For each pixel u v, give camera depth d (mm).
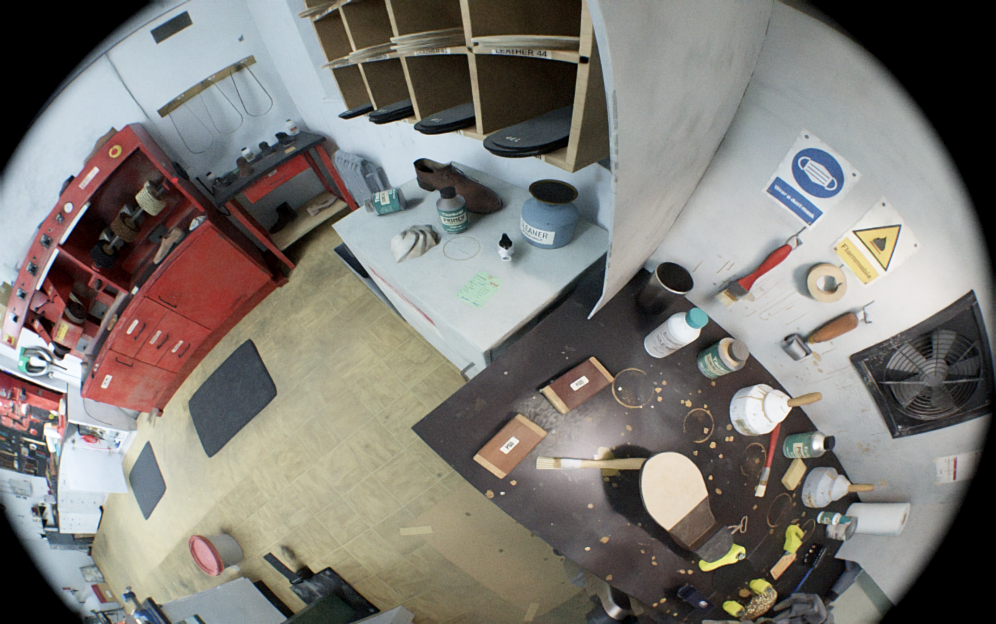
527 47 135
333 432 1352
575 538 380
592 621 415
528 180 697
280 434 1357
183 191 842
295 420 1387
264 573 974
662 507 302
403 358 1490
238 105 850
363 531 1132
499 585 979
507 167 703
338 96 834
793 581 202
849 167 92
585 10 78
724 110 143
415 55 214
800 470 333
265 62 682
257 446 1331
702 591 279
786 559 251
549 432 460
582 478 423
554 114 302
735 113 174
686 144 150
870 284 156
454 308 565
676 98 84
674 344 420
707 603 215
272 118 1112
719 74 79
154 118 463
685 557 329
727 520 345
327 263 1813
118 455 1144
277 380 1491
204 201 1105
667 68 59
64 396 652
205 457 1300
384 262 628
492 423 474
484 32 155
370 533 1127
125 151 379
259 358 1555
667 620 371
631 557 349
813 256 233
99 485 720
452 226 615
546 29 171
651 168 143
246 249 1411
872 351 184
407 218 684
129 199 691
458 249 625
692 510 295
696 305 528
